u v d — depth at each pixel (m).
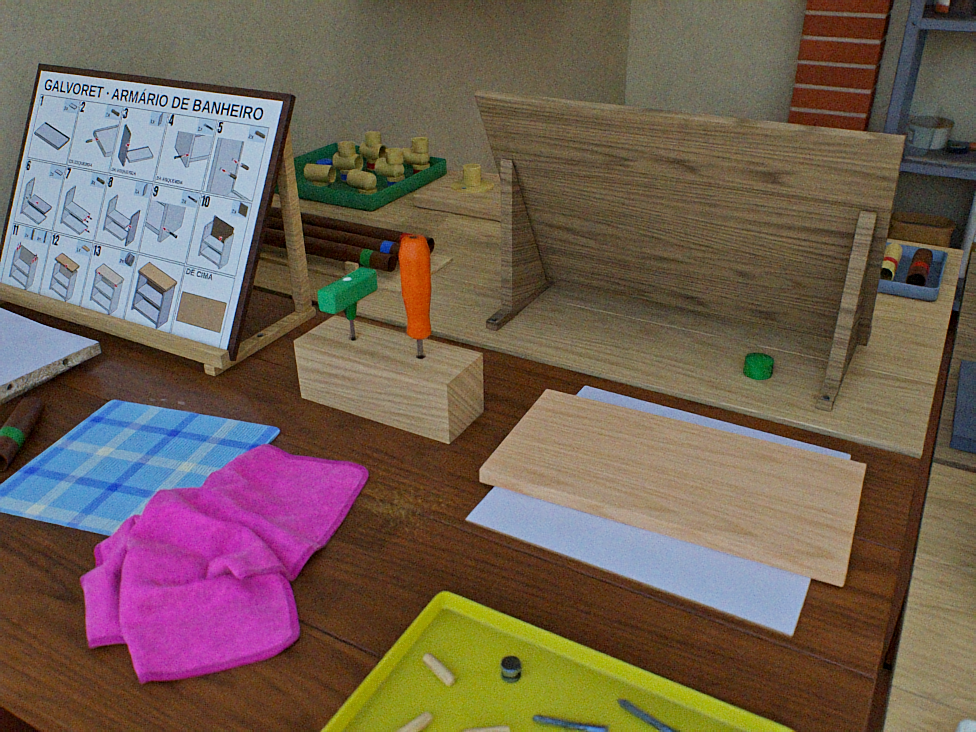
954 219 2.880
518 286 1.099
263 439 0.862
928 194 2.885
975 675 0.603
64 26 1.239
